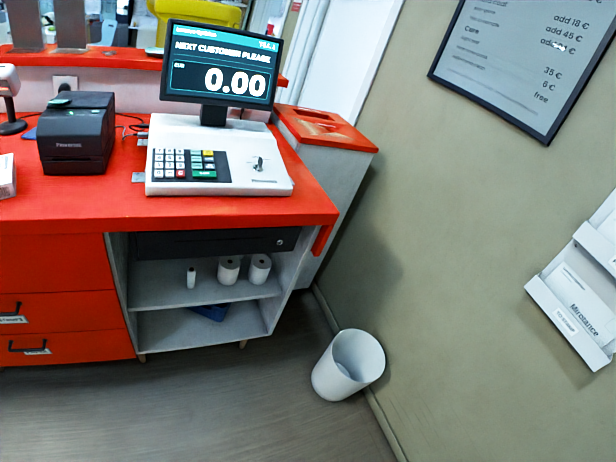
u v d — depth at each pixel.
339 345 1.254
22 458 0.615
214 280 0.913
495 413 0.674
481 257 0.769
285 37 1.956
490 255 0.742
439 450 0.838
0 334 0.559
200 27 0.573
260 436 0.984
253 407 1.072
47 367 0.885
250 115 1.017
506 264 0.695
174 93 0.618
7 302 0.505
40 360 0.691
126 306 0.721
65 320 0.619
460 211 0.836
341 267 1.440
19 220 0.402
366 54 1.973
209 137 0.690
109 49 0.774
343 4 1.663
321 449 0.996
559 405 0.512
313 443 1.009
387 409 1.109
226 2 2.739
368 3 1.696
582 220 0.506
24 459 0.616
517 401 0.619
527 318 0.627
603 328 0.442
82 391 0.881
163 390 1.011
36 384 0.818
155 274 0.855
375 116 1.175
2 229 0.395
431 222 0.944
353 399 1.211
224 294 0.883
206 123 0.725
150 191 0.550
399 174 1.074
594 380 0.448
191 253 0.639
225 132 0.725
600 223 0.465
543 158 0.588
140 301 0.766
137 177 0.592
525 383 0.607
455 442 0.784
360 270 1.305
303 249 0.821
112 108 0.611
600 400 0.426
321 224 0.721
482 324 0.755
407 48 0.972
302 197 0.724
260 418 1.043
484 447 0.684
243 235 0.662
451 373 0.841
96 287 0.589
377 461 0.992
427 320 0.953
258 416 1.047
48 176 0.507
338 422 1.106
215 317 1.058
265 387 1.158
